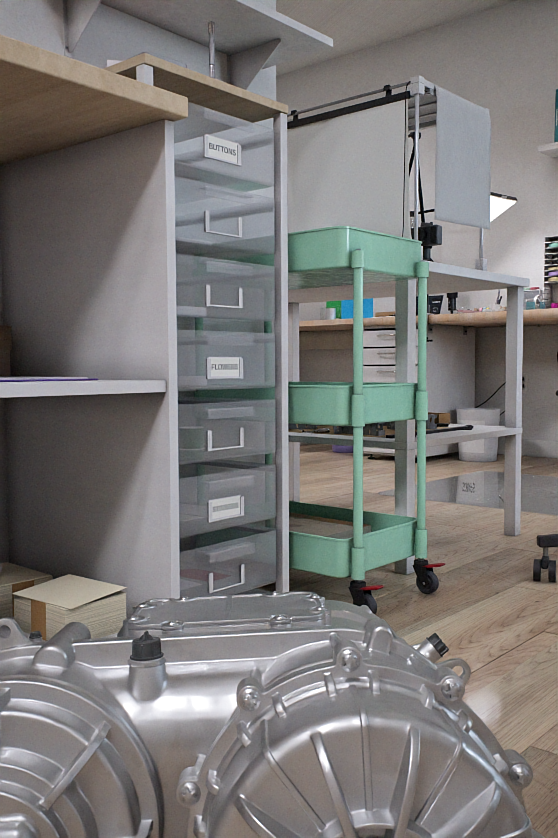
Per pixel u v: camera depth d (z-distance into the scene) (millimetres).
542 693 1283
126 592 1285
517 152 4546
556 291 4391
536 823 923
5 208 1541
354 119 2150
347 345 5309
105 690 698
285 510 1646
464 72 4727
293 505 2110
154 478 1308
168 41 1864
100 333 1378
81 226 1396
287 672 680
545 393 4508
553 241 4389
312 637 739
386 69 5057
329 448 5054
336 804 517
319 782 541
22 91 1130
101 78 1126
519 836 542
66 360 1443
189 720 685
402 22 4772
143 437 1320
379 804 542
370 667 619
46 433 1493
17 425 1553
